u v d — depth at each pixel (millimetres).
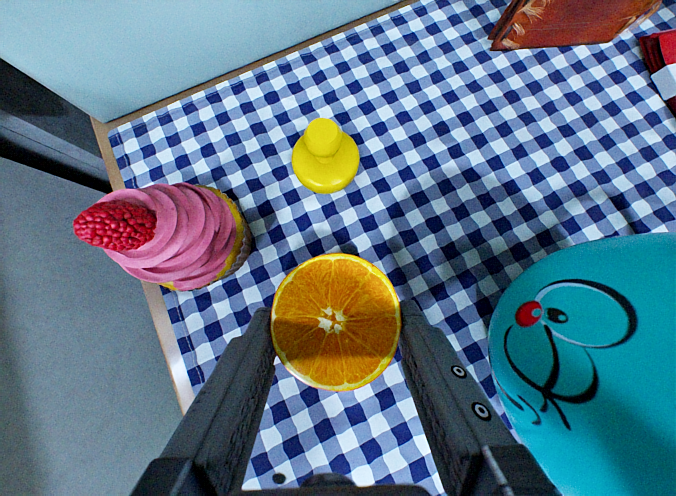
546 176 152
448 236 146
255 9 144
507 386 88
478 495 56
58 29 116
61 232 202
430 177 154
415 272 143
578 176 152
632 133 157
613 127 158
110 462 163
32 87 217
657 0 142
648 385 53
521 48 168
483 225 147
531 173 153
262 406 90
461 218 148
